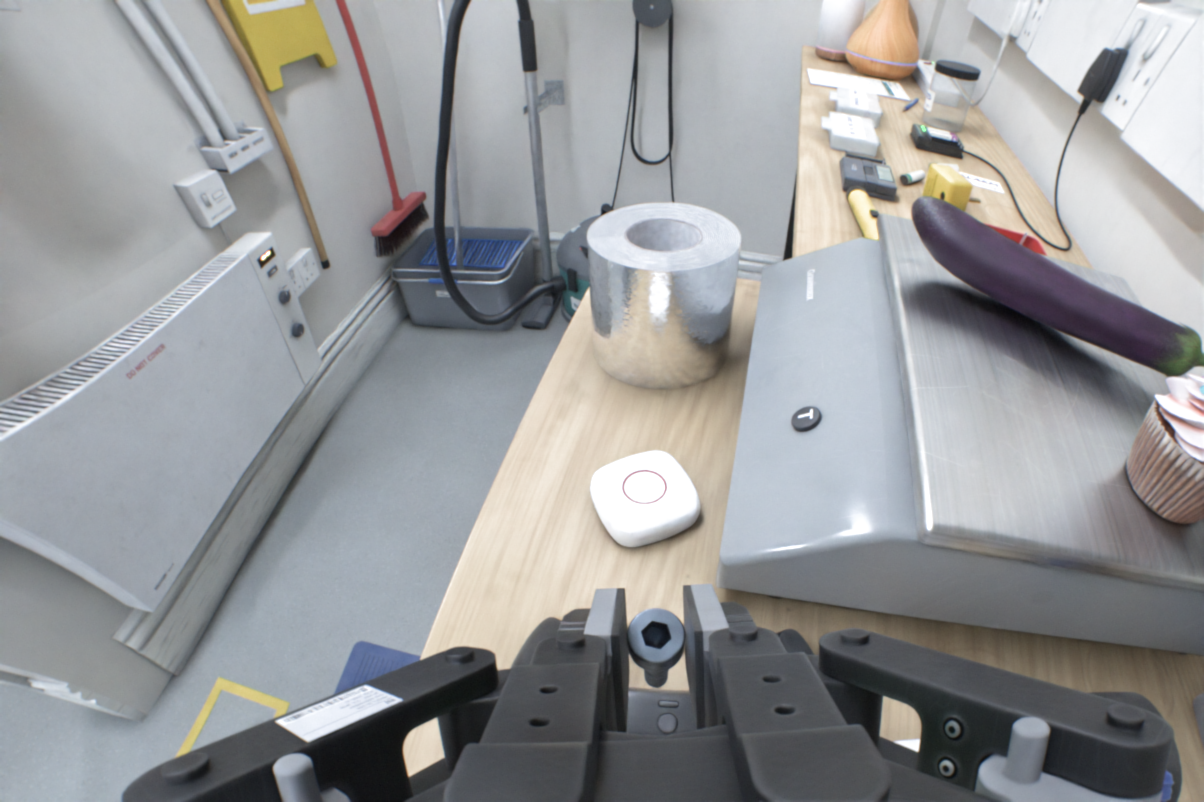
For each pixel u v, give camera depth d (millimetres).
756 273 1975
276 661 1233
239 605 1308
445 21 1357
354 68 1396
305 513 1484
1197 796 283
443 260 1613
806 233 624
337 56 1330
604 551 372
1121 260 628
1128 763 60
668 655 138
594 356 479
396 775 81
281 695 1186
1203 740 299
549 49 1467
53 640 933
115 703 1052
